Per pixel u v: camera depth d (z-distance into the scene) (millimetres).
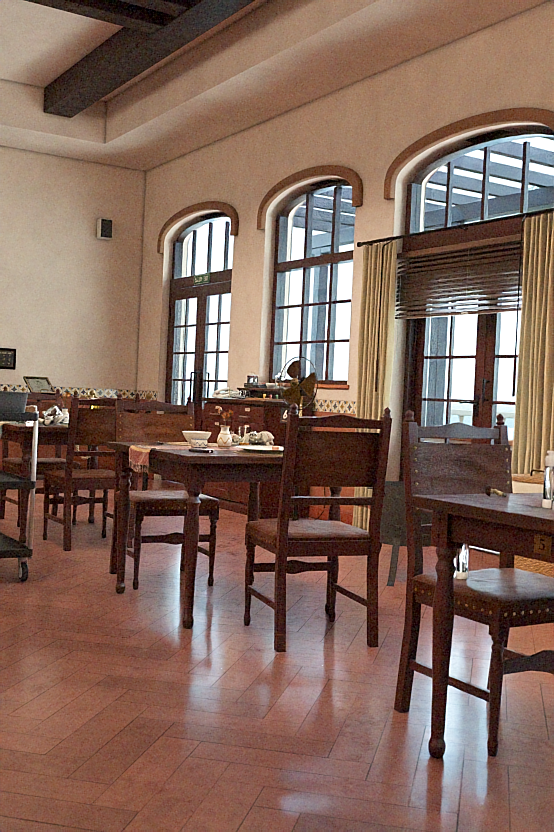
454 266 6736
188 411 5411
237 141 9387
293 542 3854
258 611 4496
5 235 10400
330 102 8043
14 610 4293
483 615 2828
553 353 5788
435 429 3208
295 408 3767
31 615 4215
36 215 10573
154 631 4036
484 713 3165
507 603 2766
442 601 2732
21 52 8696
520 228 6286
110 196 11022
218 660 3645
